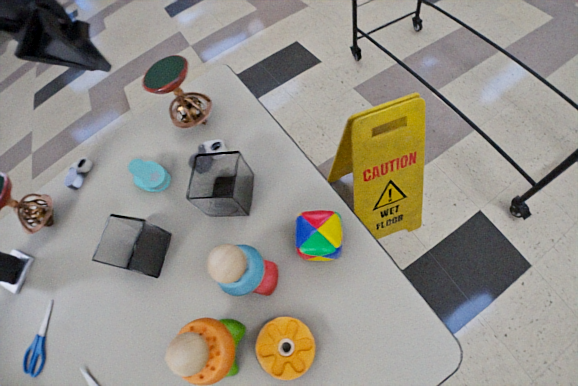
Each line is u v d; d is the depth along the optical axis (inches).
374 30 58.68
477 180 45.71
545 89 50.73
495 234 41.47
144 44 84.47
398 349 13.30
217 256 11.96
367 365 13.25
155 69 17.70
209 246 17.57
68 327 16.90
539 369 32.57
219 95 23.31
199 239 17.91
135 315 16.48
